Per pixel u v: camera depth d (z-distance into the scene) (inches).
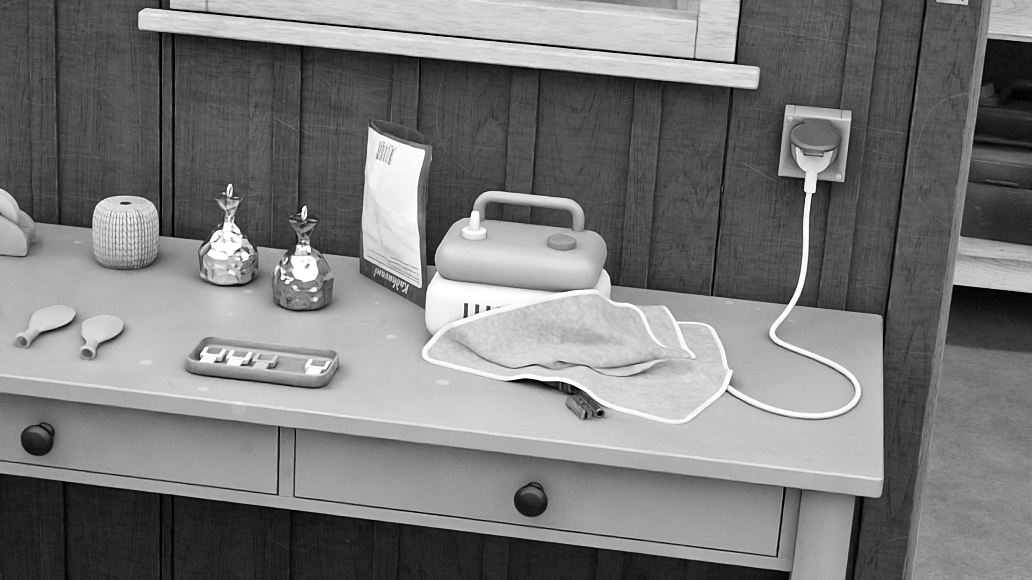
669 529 84.26
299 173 100.00
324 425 83.39
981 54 94.75
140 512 107.64
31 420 87.05
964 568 142.58
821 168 92.51
